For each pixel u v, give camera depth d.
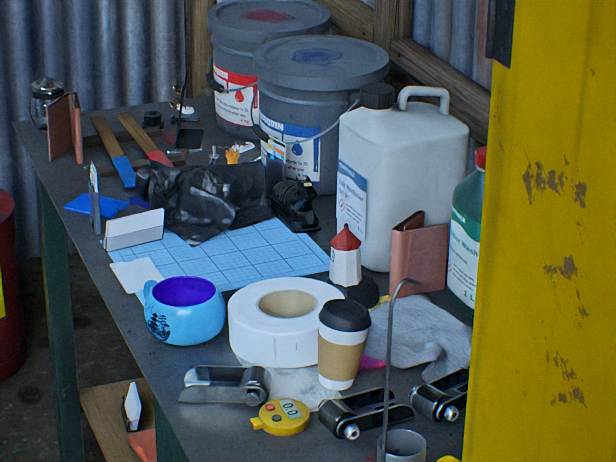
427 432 1.638
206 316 1.788
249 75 2.393
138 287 1.941
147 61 3.617
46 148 2.413
